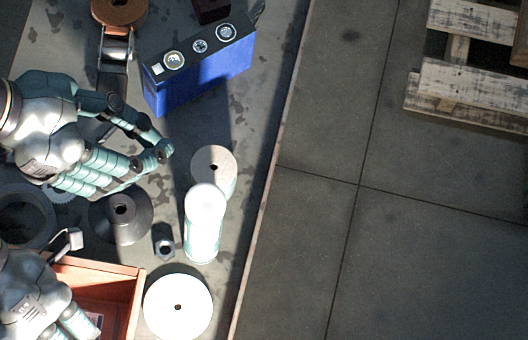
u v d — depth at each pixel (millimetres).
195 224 1740
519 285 2746
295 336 2674
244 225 1960
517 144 2848
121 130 1992
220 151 1902
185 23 2058
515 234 2782
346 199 2777
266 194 1936
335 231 2752
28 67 2013
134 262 1928
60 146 1678
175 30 2052
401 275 2733
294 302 2696
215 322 1909
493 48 2918
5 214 1936
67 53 2026
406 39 2908
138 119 1845
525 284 2748
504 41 2783
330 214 2763
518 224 2792
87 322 1670
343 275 2723
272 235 2738
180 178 1975
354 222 2762
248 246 1950
